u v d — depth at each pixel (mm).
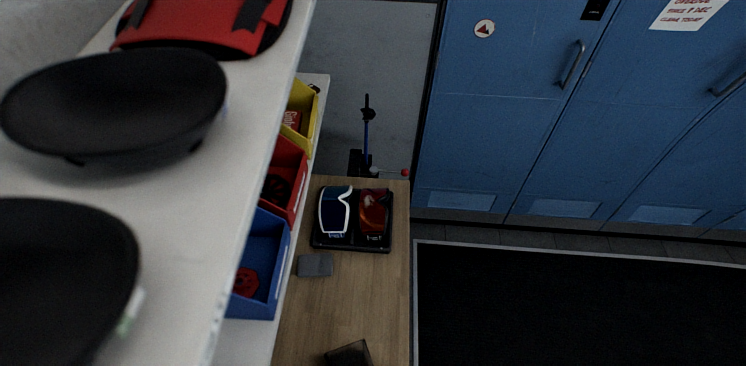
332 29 1311
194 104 417
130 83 419
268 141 409
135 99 421
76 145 373
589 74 1349
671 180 1737
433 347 1830
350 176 1427
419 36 1308
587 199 1885
